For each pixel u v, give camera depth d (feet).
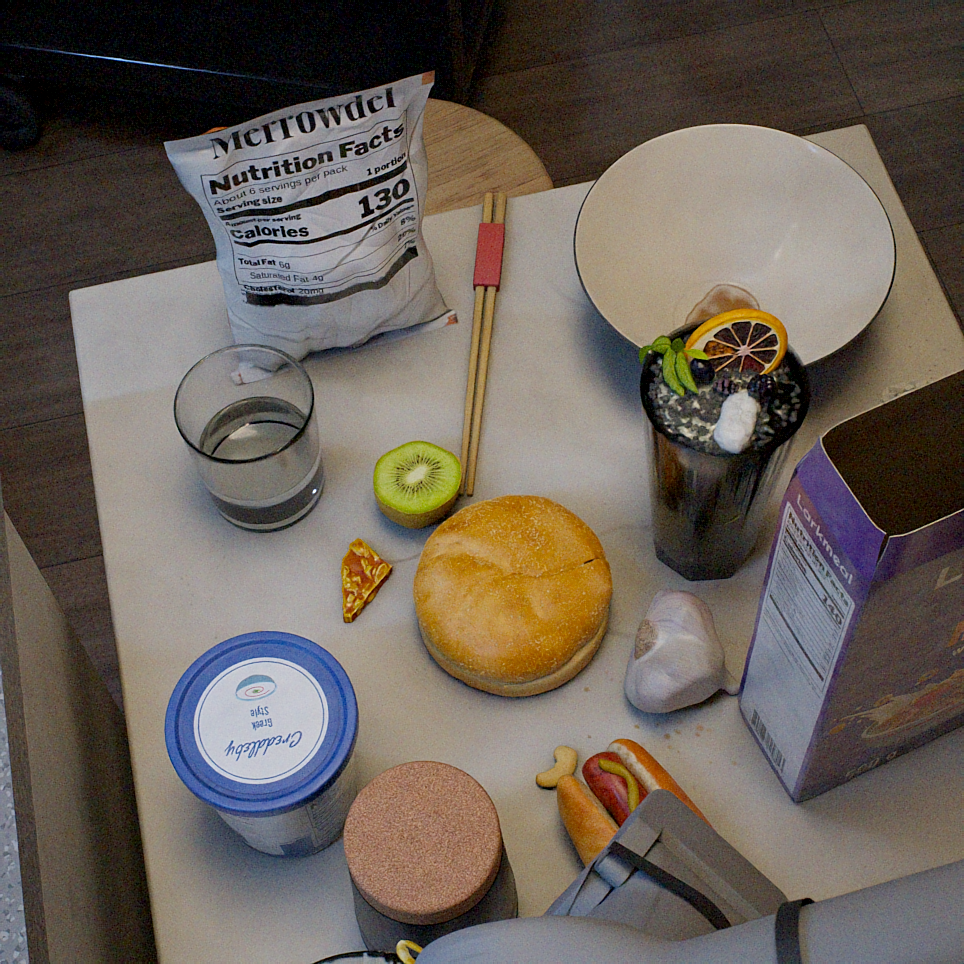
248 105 6.517
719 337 2.855
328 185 3.138
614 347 3.544
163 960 2.944
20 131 6.895
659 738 3.105
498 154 5.069
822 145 3.792
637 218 3.486
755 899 2.334
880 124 6.972
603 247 3.412
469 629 3.063
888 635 2.480
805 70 7.140
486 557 3.125
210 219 3.182
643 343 3.280
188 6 6.612
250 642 2.838
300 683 2.799
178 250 6.816
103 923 2.983
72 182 7.023
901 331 3.530
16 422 6.437
